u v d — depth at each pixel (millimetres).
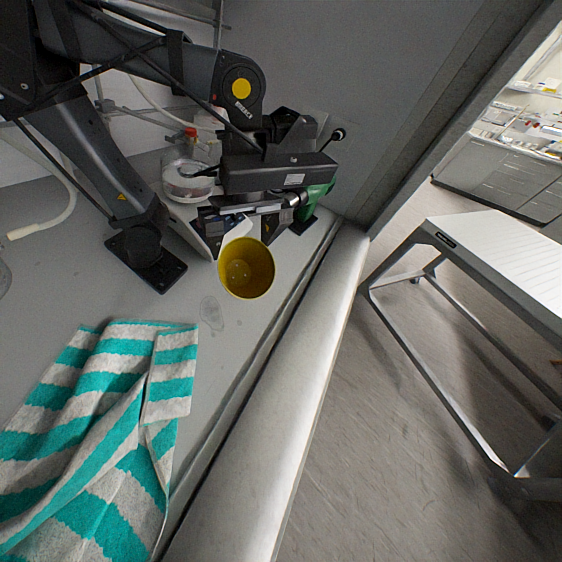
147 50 200
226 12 706
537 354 1408
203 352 336
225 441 258
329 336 371
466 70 429
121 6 500
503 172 2973
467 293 1727
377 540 729
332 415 967
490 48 401
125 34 197
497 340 1314
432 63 455
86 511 204
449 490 852
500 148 2906
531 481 778
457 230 1030
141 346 325
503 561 743
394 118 531
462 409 1080
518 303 788
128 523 209
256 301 420
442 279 1801
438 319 1479
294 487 247
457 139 436
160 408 261
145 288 399
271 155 188
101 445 223
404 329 1371
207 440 259
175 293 402
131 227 347
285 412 279
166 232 517
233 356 339
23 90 216
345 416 973
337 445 893
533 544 784
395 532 748
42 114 236
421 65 467
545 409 1153
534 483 766
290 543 693
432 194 3217
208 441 258
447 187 3465
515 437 1030
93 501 210
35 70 209
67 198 544
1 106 226
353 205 681
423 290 1664
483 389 1174
